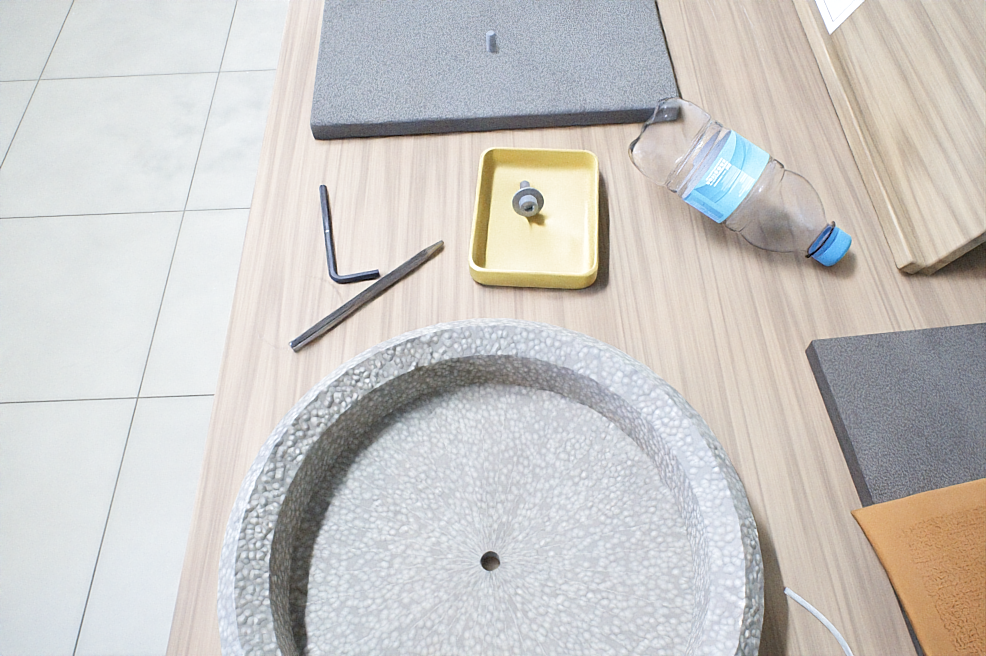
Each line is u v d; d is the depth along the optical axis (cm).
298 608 40.6
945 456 43.8
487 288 52.9
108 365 150.5
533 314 51.6
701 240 54.6
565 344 44.2
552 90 61.0
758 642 35.9
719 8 68.9
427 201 57.4
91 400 146.4
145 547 130.7
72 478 137.9
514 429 45.8
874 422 45.1
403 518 43.1
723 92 62.9
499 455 44.9
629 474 44.1
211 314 156.4
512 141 60.6
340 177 59.0
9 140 185.9
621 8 66.4
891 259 53.3
